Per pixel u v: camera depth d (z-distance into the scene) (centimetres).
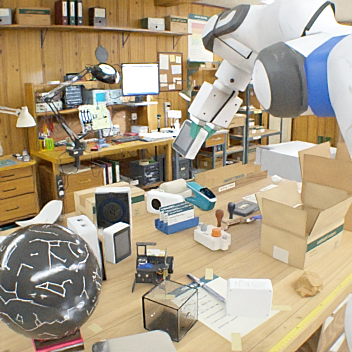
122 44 382.4
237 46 79.3
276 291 78.7
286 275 85.1
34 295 49.8
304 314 69.9
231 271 88.1
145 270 82.1
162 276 84.6
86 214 117.4
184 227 112.5
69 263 53.5
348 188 104.7
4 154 320.4
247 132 488.3
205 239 100.1
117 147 314.1
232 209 114.2
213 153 440.7
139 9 387.5
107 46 371.1
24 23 288.8
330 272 85.0
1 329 65.5
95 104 329.8
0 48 297.8
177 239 106.4
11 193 272.3
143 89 345.3
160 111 436.8
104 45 368.4
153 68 344.4
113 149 307.3
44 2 315.1
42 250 52.7
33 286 49.9
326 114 41.8
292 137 655.7
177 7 422.7
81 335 61.7
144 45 402.4
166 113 442.0
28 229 56.4
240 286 69.1
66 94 313.1
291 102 43.5
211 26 77.9
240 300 69.3
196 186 131.4
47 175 309.0
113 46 375.9
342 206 89.5
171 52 428.3
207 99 91.9
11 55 306.1
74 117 341.9
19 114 270.2
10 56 305.7
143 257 84.9
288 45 44.1
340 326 104.1
